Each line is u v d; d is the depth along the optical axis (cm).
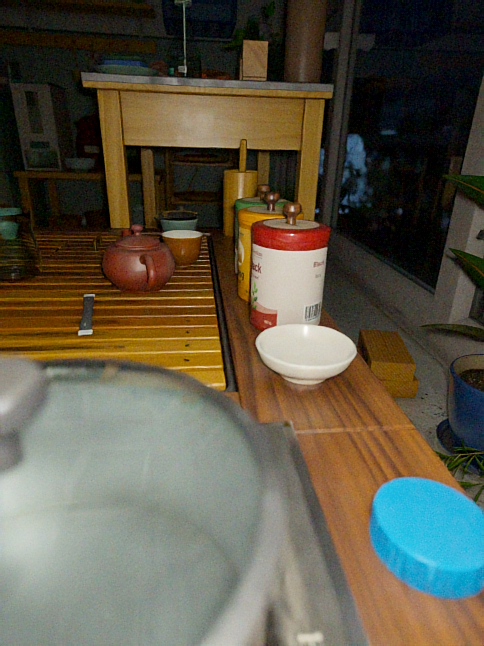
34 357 37.4
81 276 58.5
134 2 247.0
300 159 95.3
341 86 178.7
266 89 87.4
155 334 41.8
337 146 186.8
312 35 86.7
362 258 155.2
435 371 99.0
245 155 77.7
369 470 25.1
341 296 145.5
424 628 17.2
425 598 18.3
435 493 21.3
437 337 106.8
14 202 238.8
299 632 16.3
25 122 231.6
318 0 84.7
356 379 34.7
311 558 19.1
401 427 29.1
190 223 77.7
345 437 27.8
